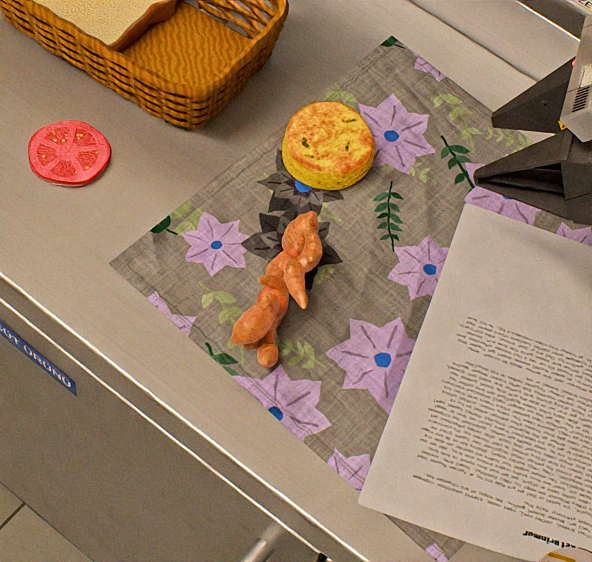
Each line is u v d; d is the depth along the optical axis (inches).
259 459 36.68
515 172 34.03
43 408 46.72
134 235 40.53
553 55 43.02
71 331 38.69
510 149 42.73
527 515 35.90
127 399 39.21
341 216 41.10
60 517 58.11
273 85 43.86
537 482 36.43
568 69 33.56
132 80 41.47
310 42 44.93
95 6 43.90
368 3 46.00
